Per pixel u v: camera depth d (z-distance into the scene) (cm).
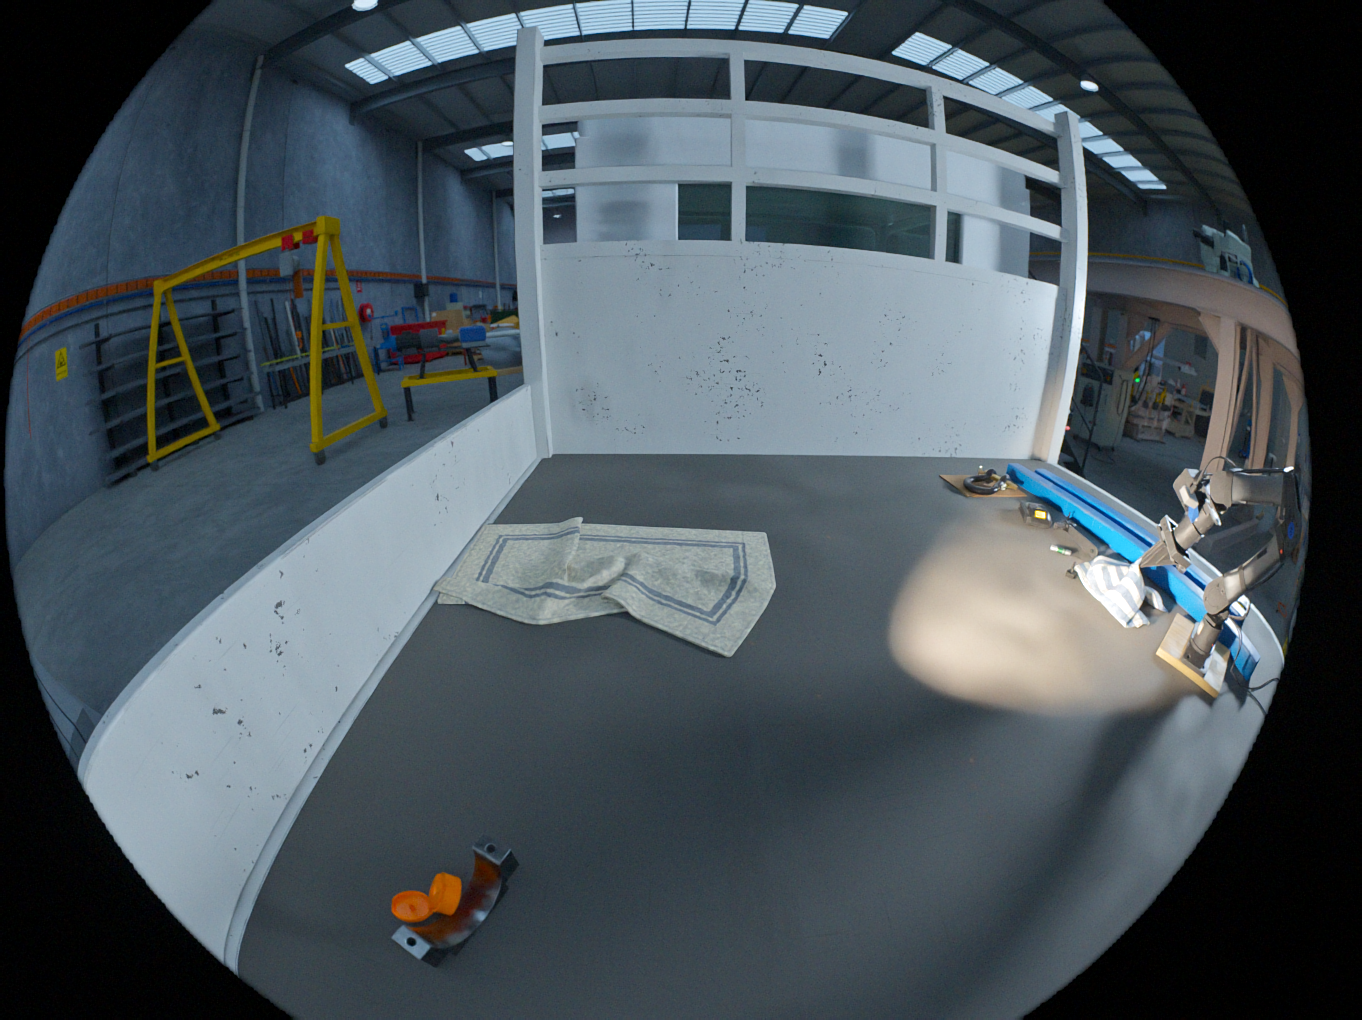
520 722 52.6
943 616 69.7
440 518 82.4
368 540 59.5
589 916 30.5
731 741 50.3
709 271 130.4
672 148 128.0
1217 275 168.4
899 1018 16.4
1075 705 46.1
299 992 12.5
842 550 92.1
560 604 74.9
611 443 151.5
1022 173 113.1
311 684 44.4
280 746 36.7
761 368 141.0
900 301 131.0
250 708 33.7
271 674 38.0
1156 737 34.4
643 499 117.5
